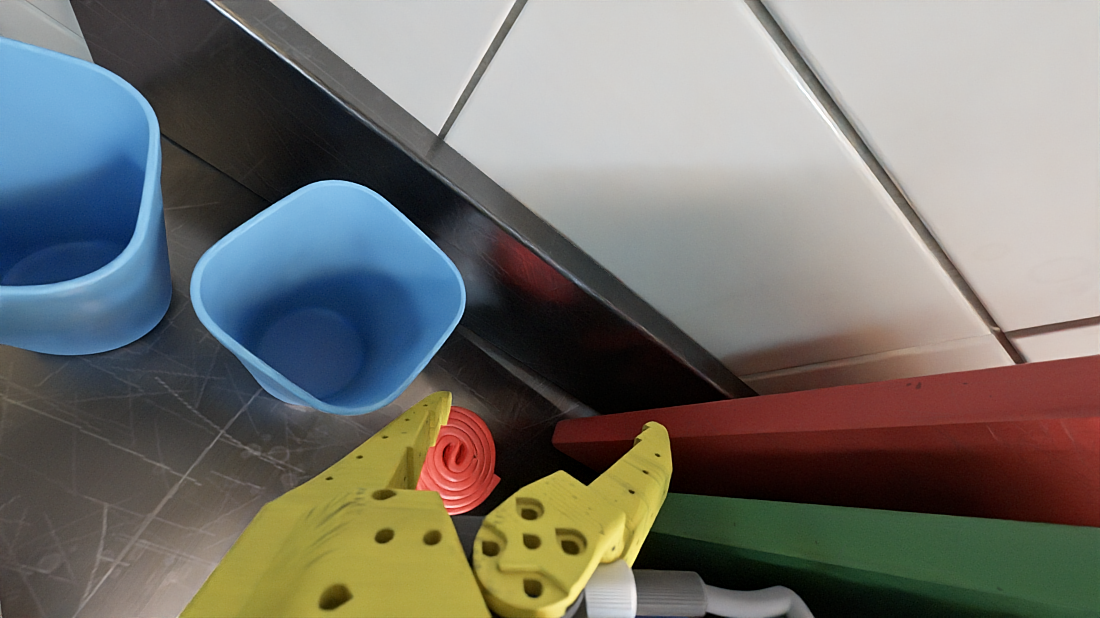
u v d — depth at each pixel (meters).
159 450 0.159
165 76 0.158
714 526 0.138
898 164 0.116
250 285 0.139
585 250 0.188
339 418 0.197
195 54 0.144
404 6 0.127
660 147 0.136
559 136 0.145
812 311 0.172
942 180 0.116
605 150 0.144
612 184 0.154
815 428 0.132
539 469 0.249
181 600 0.150
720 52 0.109
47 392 0.147
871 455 0.133
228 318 0.131
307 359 0.195
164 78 0.159
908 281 0.145
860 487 0.154
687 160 0.136
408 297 0.168
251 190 0.206
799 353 0.197
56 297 0.090
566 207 0.171
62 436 0.146
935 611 0.113
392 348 0.179
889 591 0.113
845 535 0.109
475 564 0.067
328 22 0.140
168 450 0.160
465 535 0.078
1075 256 0.120
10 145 0.119
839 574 0.116
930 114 0.104
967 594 0.092
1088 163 0.102
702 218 0.153
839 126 0.116
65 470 0.144
